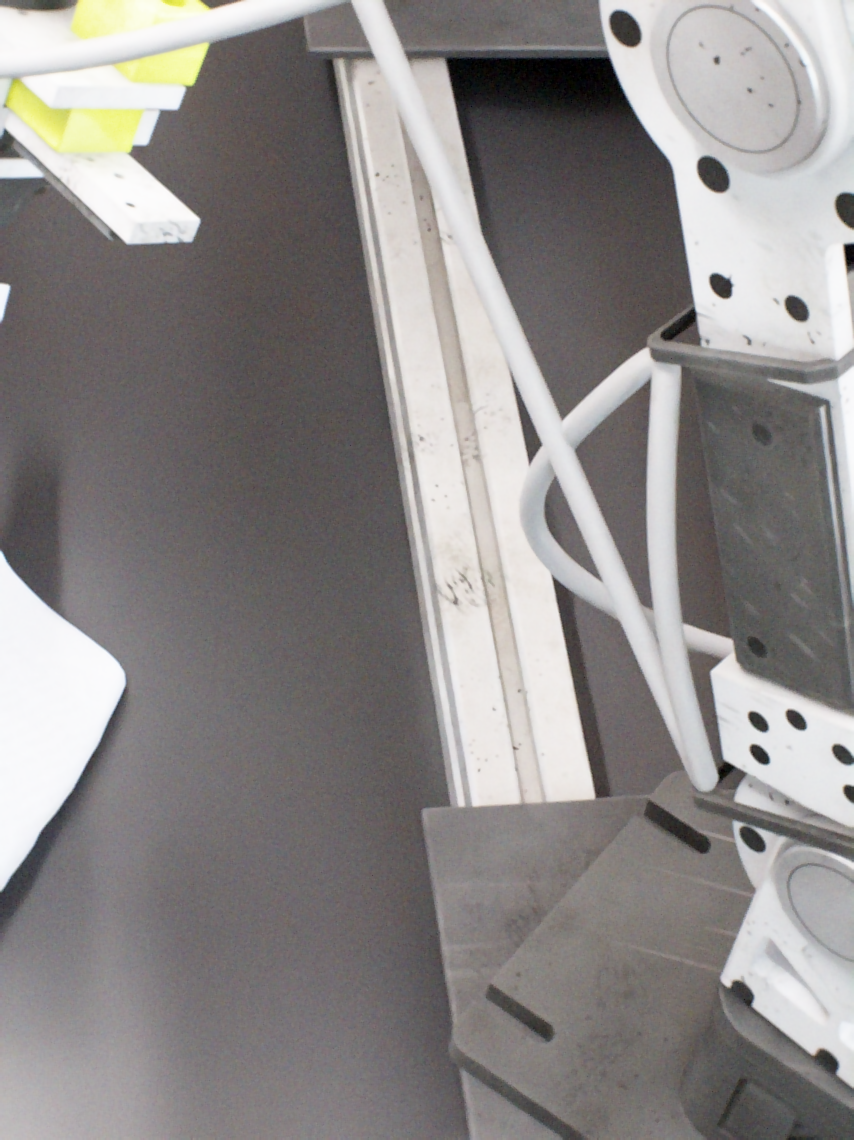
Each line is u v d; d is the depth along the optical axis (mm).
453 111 993
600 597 631
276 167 1021
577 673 872
